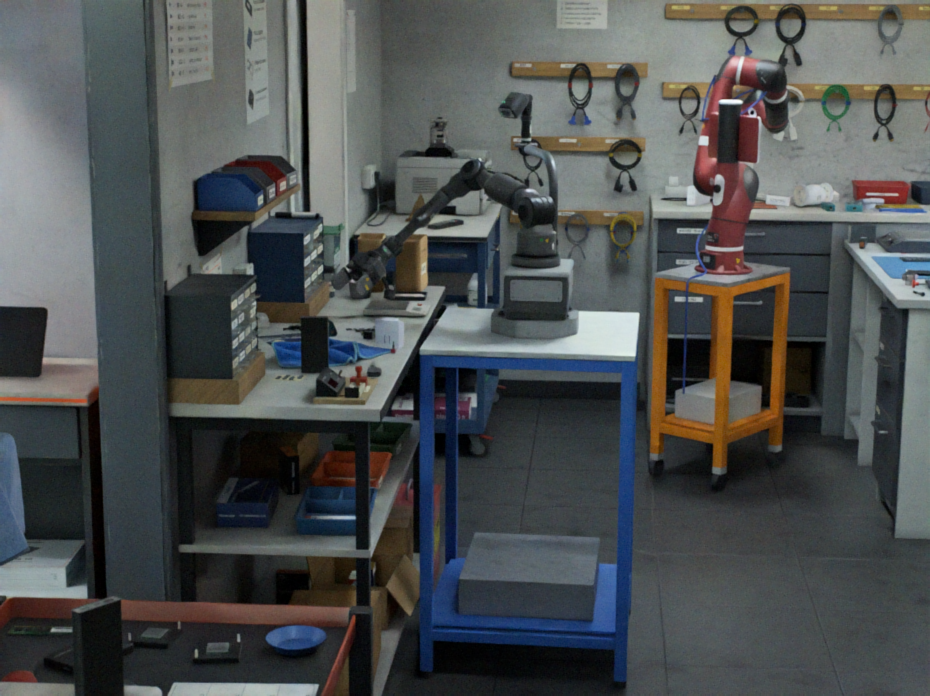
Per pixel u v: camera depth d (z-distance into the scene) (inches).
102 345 143.56
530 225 172.66
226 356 144.90
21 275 158.66
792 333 265.68
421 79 281.17
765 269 242.87
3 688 86.04
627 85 278.79
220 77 164.78
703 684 173.89
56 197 156.81
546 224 172.99
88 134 139.94
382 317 183.18
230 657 99.25
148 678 97.14
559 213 283.28
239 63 173.11
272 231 178.91
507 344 169.35
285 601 177.28
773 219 261.56
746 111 260.46
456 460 190.31
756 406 246.81
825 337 265.50
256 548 148.95
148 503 146.28
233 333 147.03
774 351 246.65
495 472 247.19
